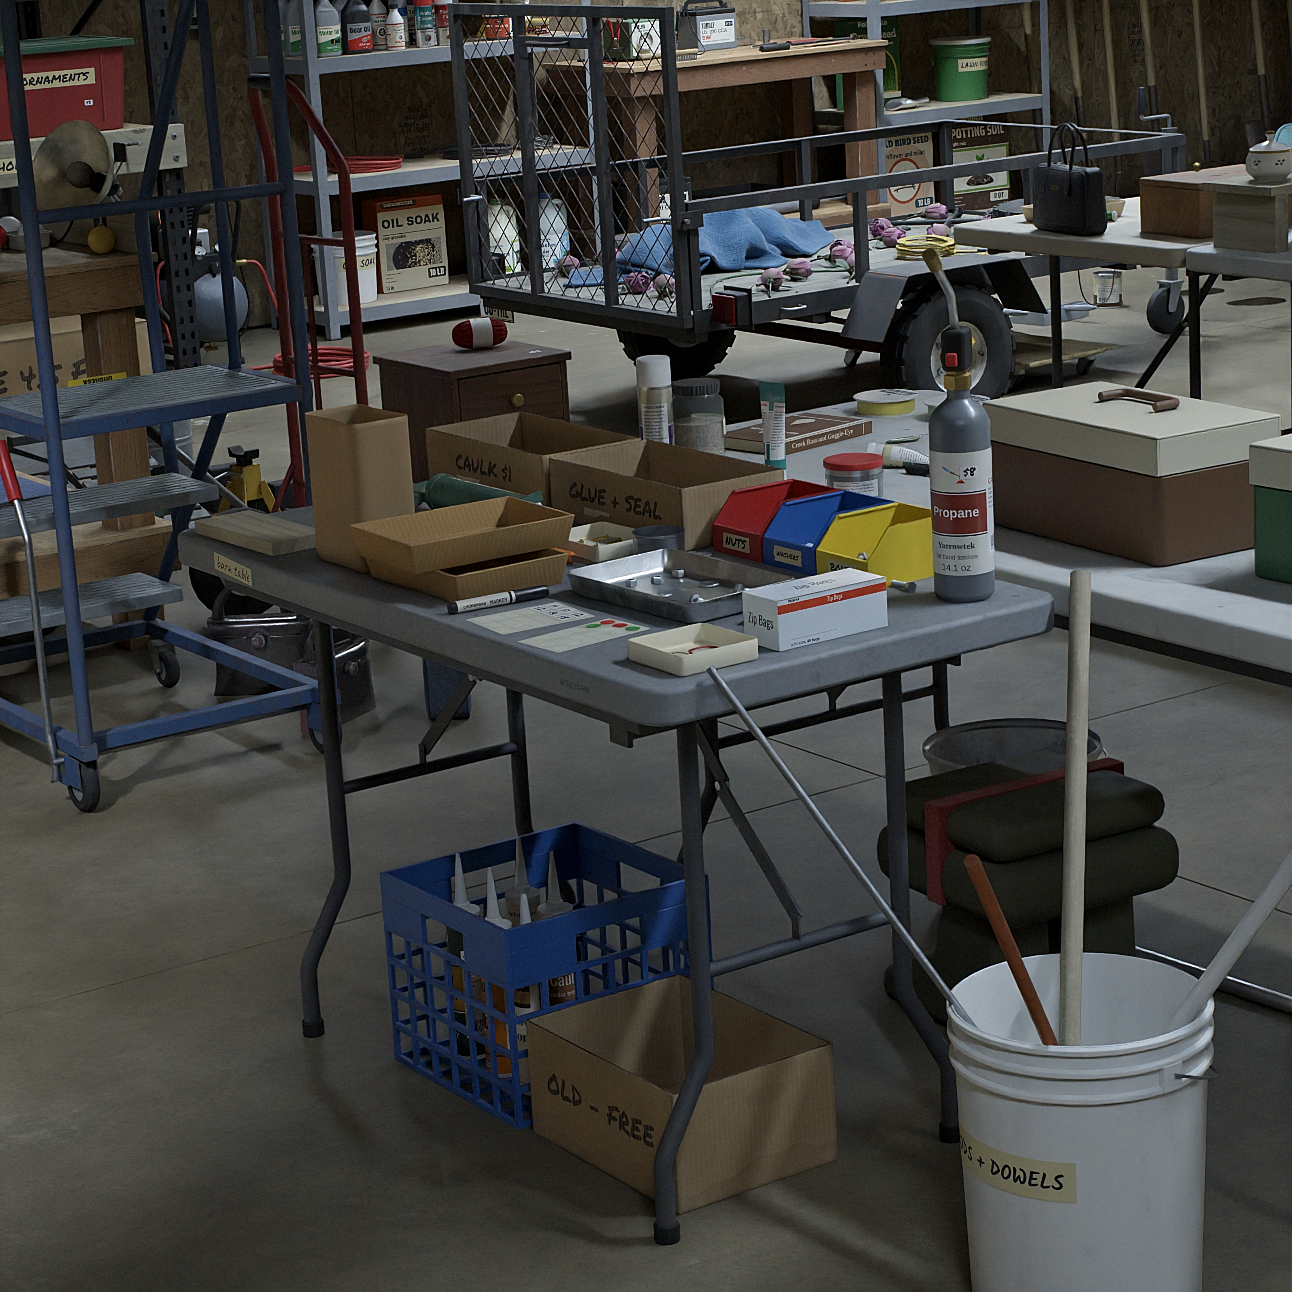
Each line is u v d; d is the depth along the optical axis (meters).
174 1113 4.238
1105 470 3.892
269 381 5.726
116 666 6.637
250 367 10.383
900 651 3.603
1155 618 3.667
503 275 9.155
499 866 5.185
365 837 5.380
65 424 5.424
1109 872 4.206
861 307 8.481
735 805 3.860
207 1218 3.903
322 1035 4.487
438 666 6.025
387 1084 4.294
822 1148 3.945
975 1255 3.502
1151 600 3.685
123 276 6.557
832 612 3.586
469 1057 4.340
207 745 6.000
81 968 4.820
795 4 12.409
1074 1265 3.398
